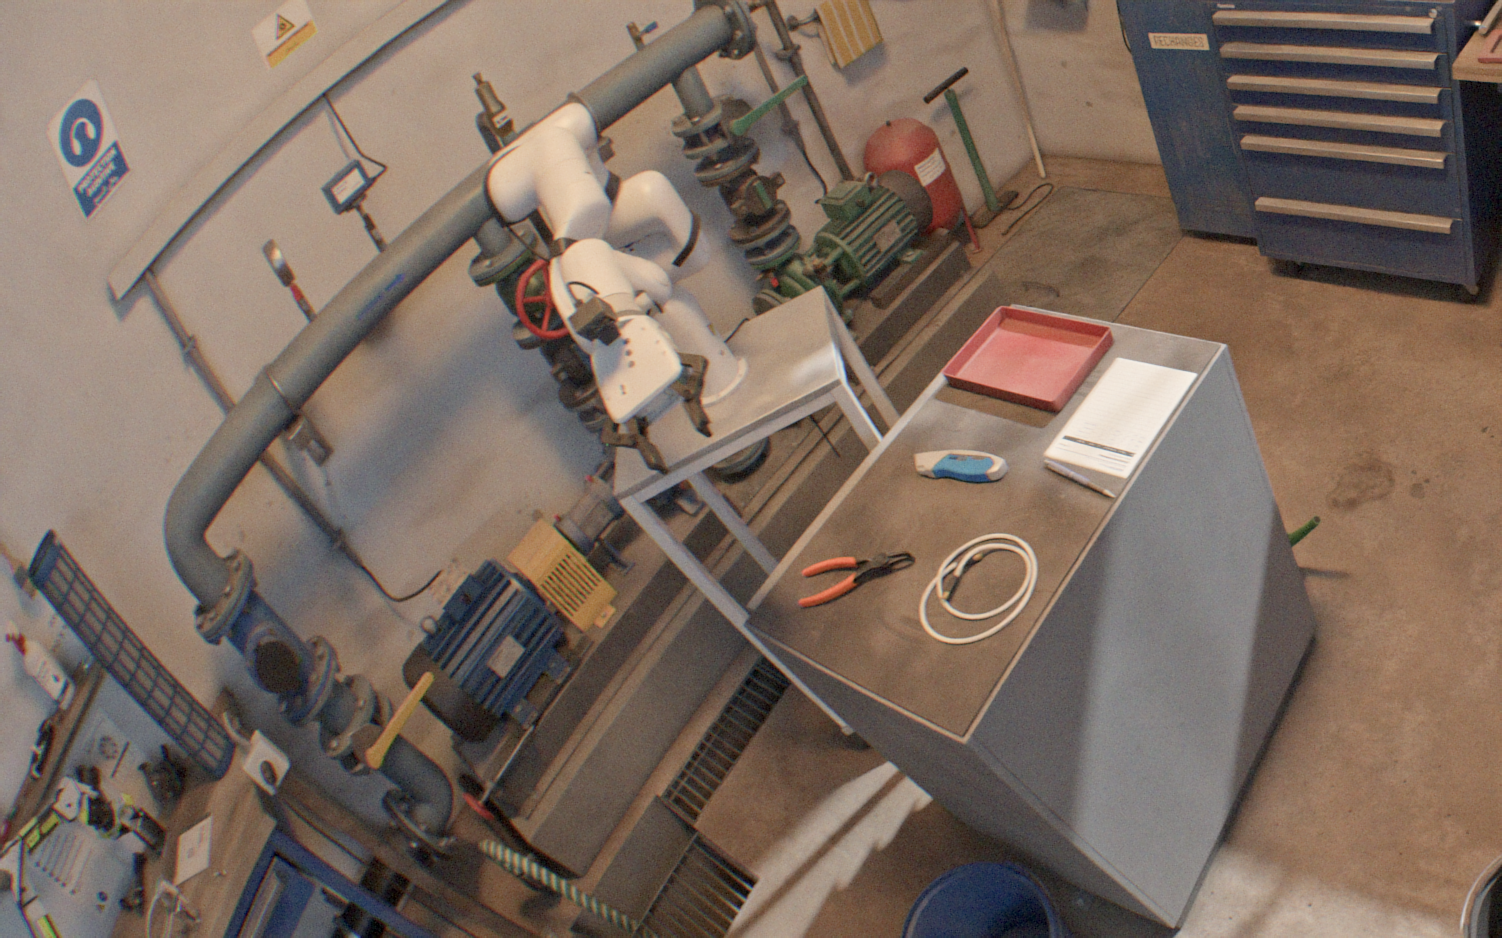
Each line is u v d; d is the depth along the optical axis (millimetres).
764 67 2464
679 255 1271
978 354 1485
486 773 1409
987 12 3383
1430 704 1893
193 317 939
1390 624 2047
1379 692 1922
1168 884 1473
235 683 978
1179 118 2851
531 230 1569
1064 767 1165
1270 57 2367
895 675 1039
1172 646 1416
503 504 1822
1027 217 3435
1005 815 1253
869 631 1089
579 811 1545
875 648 1069
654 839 1700
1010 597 1124
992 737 1020
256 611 912
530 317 1600
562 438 1998
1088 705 1210
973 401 1404
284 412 1015
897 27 2980
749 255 2231
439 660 1360
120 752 553
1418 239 2655
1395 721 1869
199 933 488
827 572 1163
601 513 1794
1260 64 2432
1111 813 1286
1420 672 1951
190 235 917
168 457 861
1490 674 1934
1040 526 1209
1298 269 3001
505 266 1494
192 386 939
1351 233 2720
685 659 1873
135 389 769
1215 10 2363
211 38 895
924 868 1638
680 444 1347
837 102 2798
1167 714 1421
